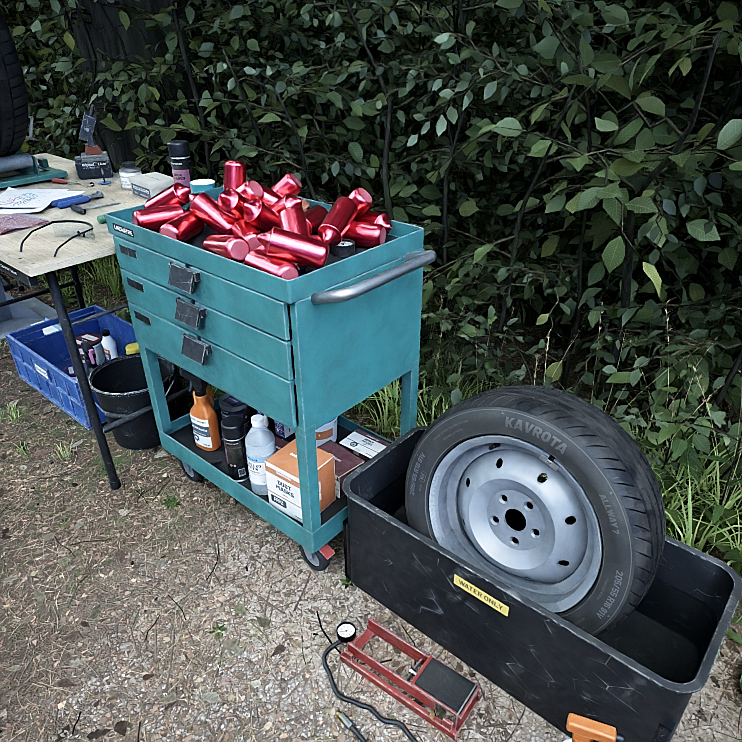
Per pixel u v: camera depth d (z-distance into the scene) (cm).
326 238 139.5
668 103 201.0
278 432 201.6
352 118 241.7
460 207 239.9
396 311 154.0
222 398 206.0
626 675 116.0
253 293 130.7
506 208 240.4
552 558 138.7
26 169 234.0
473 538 151.7
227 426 172.4
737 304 205.8
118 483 203.7
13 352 257.6
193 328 153.7
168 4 319.1
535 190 296.0
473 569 132.3
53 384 238.4
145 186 205.5
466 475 153.6
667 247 195.7
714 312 182.5
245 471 181.5
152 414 215.3
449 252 265.8
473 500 149.8
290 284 122.0
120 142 344.9
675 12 155.9
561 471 132.2
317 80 237.4
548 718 136.8
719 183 165.1
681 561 139.4
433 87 176.2
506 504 146.6
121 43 296.8
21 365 258.1
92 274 369.5
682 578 141.0
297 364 132.9
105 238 174.4
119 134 342.5
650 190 156.6
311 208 159.0
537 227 293.2
